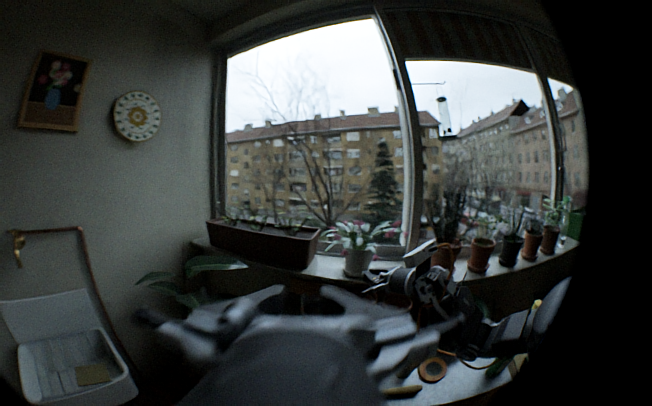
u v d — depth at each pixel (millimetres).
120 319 556
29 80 273
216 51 1219
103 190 619
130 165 738
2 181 217
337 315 92
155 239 827
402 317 54
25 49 212
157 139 865
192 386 454
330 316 100
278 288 134
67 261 427
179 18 893
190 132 1053
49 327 227
